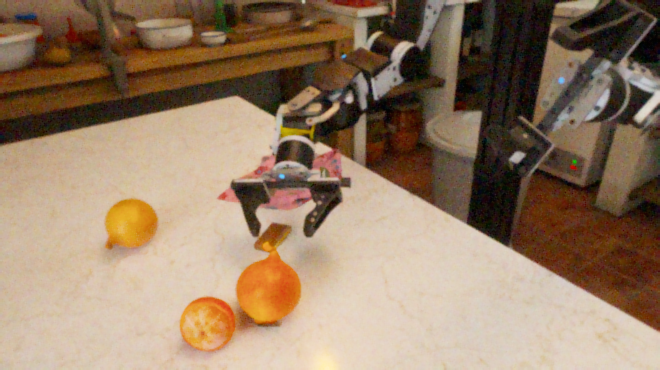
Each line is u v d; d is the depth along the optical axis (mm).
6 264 699
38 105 1527
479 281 643
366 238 738
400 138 2730
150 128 1170
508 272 659
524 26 697
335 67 752
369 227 764
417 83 2538
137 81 1667
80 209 834
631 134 2010
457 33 2501
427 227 761
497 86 765
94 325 586
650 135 1977
